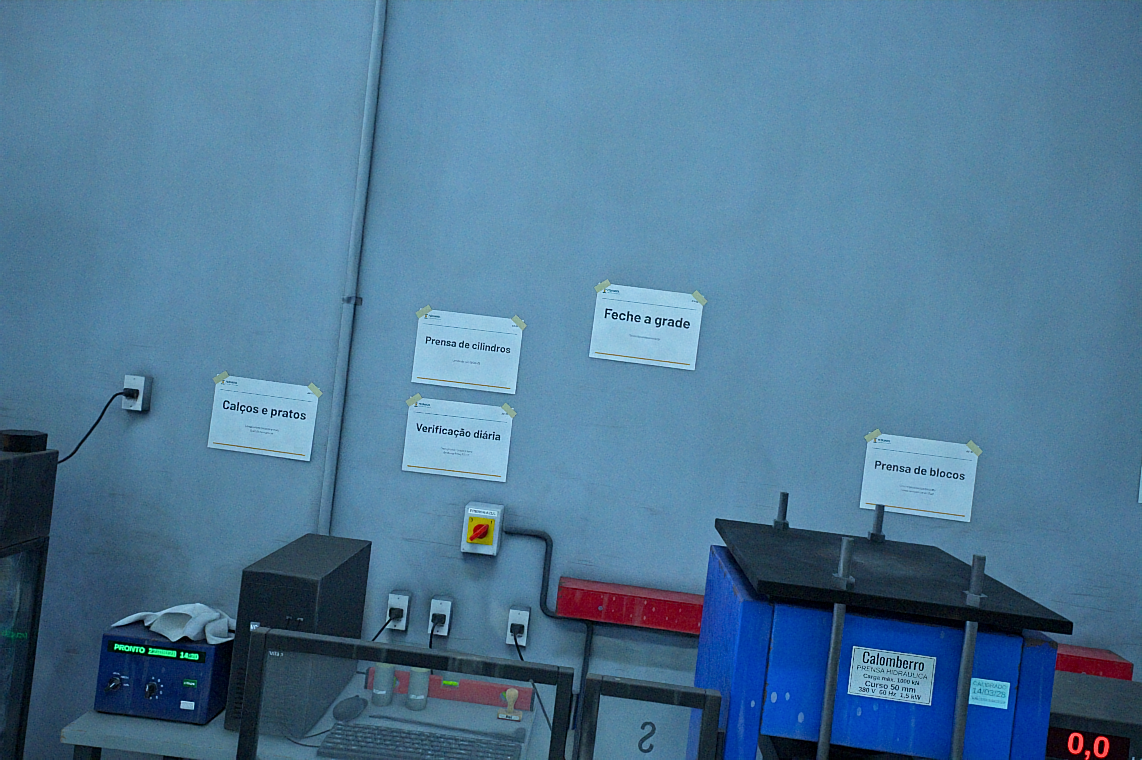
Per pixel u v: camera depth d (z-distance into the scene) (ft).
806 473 7.504
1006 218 7.394
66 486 7.814
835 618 3.584
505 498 7.631
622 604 7.267
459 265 7.619
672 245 7.529
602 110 7.540
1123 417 7.374
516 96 7.574
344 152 7.652
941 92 7.404
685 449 7.550
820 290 7.475
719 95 7.491
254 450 7.717
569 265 7.574
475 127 7.595
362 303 7.665
